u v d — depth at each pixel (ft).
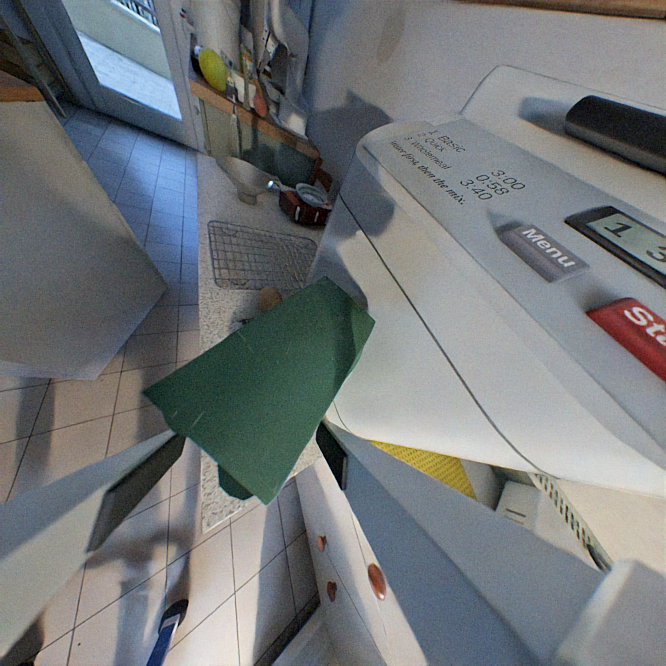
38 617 1.428
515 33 0.963
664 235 0.214
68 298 1.780
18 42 3.515
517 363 0.182
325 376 0.219
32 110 1.302
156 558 1.798
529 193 0.268
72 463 1.871
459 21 1.165
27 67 3.776
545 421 0.171
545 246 0.206
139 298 2.685
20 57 3.660
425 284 0.260
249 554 2.078
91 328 2.071
